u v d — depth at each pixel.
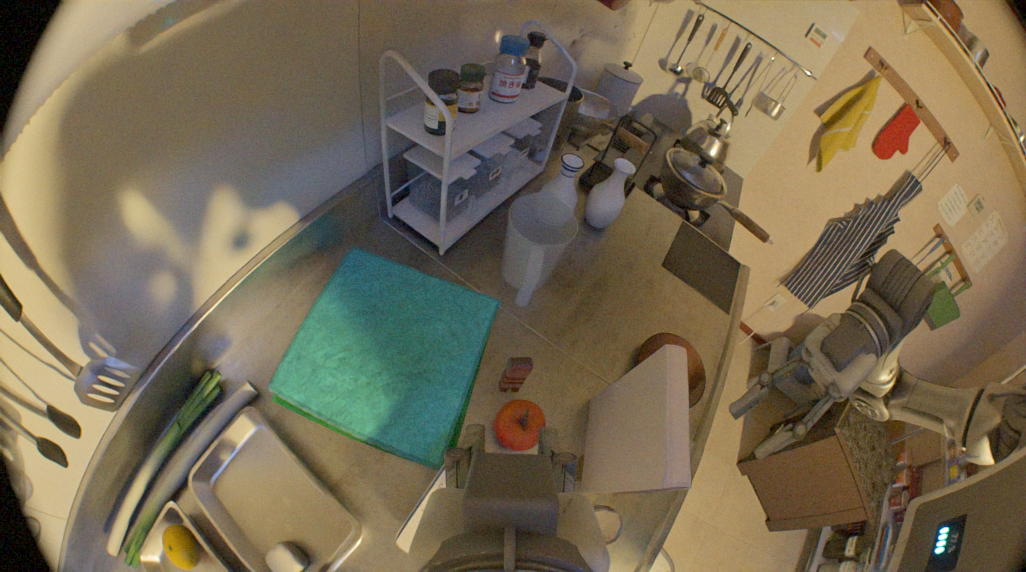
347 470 0.334
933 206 0.712
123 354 0.183
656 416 0.280
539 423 0.372
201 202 0.233
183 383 0.280
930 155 0.622
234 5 0.137
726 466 1.315
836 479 0.852
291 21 0.201
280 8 0.180
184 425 0.268
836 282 1.154
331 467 0.330
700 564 1.048
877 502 0.705
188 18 0.105
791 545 1.127
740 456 1.355
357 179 0.454
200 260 0.264
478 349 0.453
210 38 0.139
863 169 0.882
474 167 0.474
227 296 0.313
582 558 0.093
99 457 0.131
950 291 0.789
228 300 0.317
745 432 1.429
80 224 0.094
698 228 0.860
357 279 0.459
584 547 0.098
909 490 0.802
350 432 0.355
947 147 0.535
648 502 0.396
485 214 0.567
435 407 0.398
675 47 1.046
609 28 0.800
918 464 0.917
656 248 0.650
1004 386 0.114
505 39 0.384
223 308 0.314
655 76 1.177
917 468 0.832
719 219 0.916
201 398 0.295
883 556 0.619
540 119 0.623
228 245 0.296
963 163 0.505
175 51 0.115
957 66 0.298
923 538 0.115
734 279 0.667
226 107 0.202
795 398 1.418
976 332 0.711
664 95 1.215
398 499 0.334
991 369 0.614
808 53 0.758
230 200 0.269
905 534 0.145
